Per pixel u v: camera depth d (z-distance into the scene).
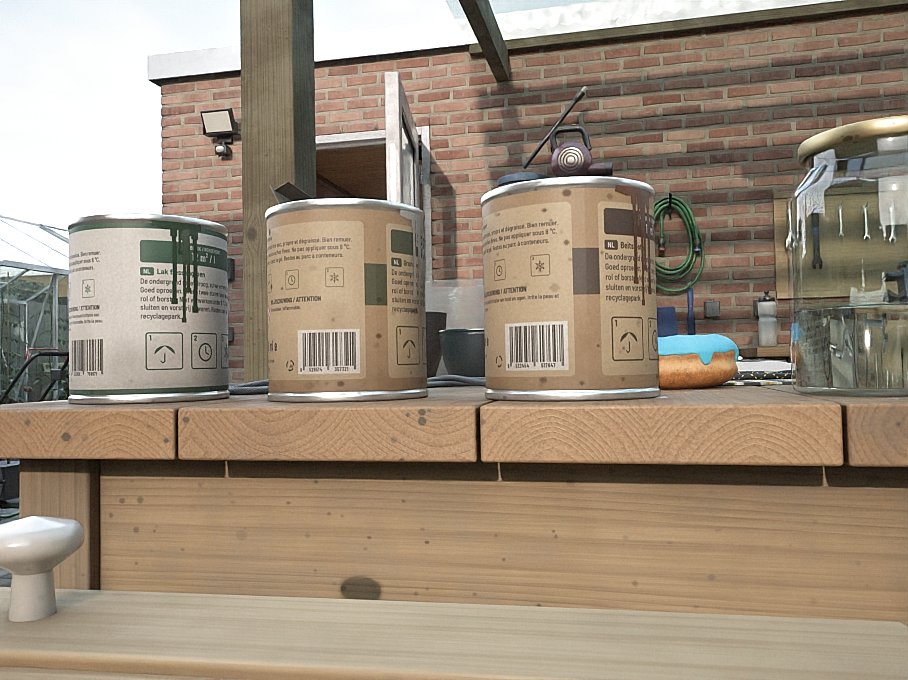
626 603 0.406
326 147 4.350
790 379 0.617
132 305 0.469
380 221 0.447
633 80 3.935
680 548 0.400
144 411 0.416
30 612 0.208
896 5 3.636
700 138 3.853
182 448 0.410
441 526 0.429
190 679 0.175
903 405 0.334
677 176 3.871
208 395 0.494
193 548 0.462
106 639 0.192
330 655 0.178
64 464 0.472
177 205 4.494
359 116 4.258
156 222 0.475
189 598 0.225
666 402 0.370
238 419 0.403
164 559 0.466
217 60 4.402
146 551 0.469
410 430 0.383
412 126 3.828
